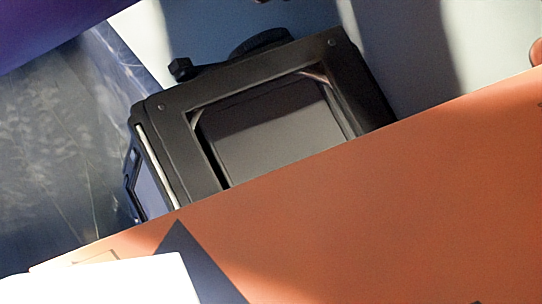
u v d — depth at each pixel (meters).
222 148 0.729
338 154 0.442
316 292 0.394
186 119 0.720
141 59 1.102
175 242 0.419
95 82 1.204
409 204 0.418
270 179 0.437
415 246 0.403
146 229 0.426
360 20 0.742
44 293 0.118
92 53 1.182
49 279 0.120
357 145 0.444
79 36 1.200
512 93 0.454
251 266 0.406
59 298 0.117
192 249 0.416
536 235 0.400
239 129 0.734
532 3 0.596
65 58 1.266
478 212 0.411
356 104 0.734
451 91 0.682
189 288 0.117
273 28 0.804
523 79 0.460
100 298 0.117
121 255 0.418
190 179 0.709
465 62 0.661
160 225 0.427
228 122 0.735
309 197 0.427
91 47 1.178
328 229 0.414
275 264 0.405
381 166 0.434
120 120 1.175
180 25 0.994
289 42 0.758
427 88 0.702
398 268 0.397
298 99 0.744
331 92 0.744
